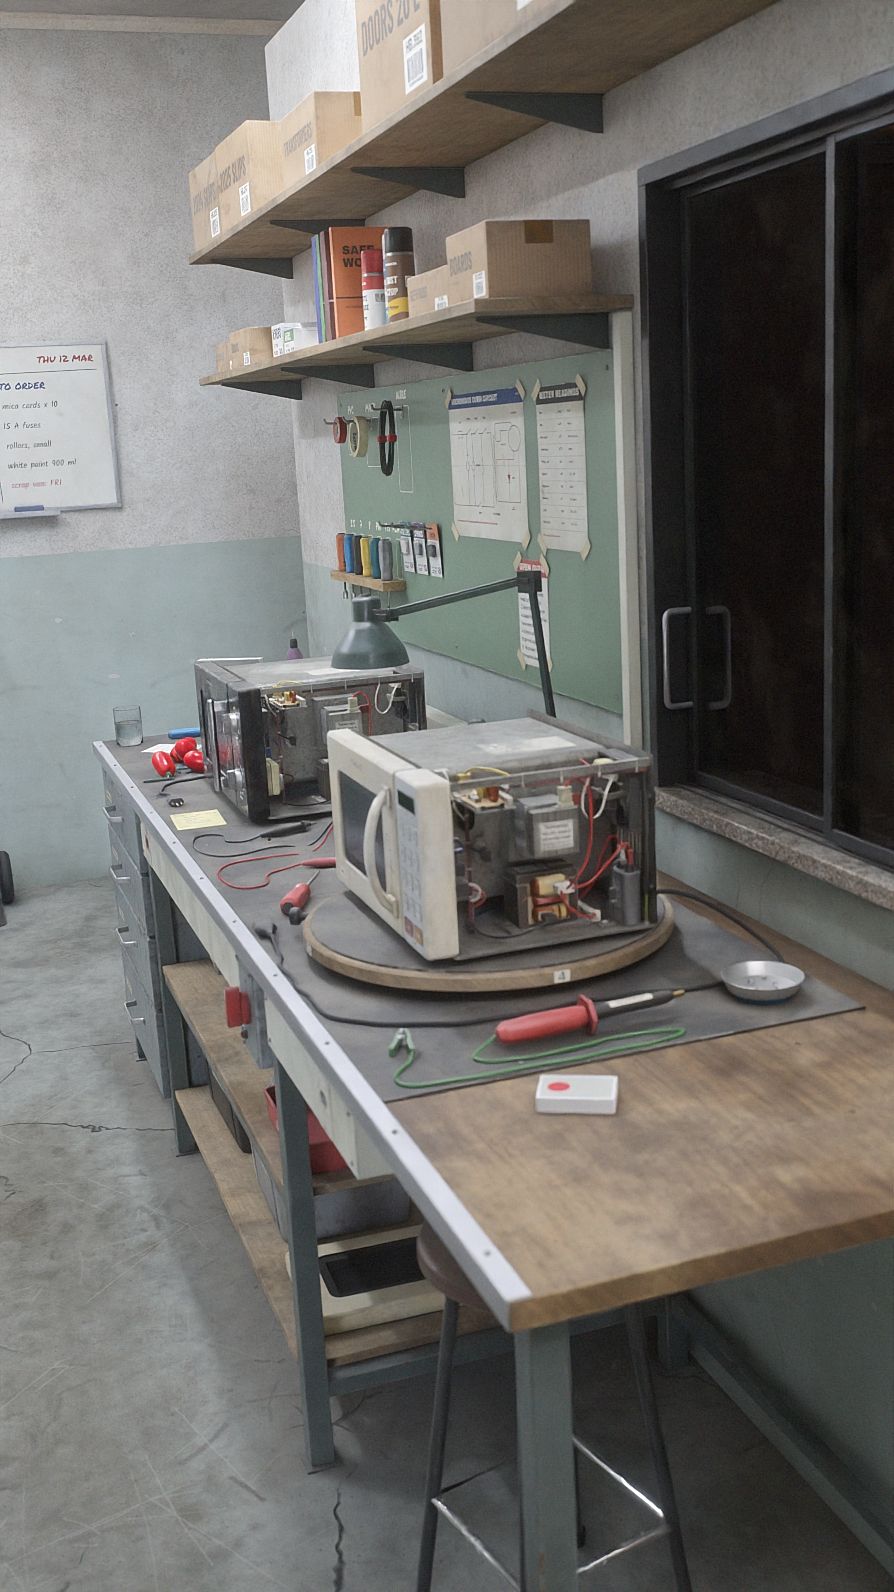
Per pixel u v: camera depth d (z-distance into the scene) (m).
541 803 2.109
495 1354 2.610
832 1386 2.321
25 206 5.577
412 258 2.960
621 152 2.457
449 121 2.631
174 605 6.045
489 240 2.410
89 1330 2.971
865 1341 2.215
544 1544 1.447
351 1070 1.868
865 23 1.837
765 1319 2.498
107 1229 3.356
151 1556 2.353
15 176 5.546
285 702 3.108
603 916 2.205
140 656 6.042
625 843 2.133
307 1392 2.499
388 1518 2.406
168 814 3.248
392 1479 2.496
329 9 3.795
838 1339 2.286
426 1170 1.602
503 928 2.165
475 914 2.237
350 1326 2.617
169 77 5.650
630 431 2.528
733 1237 1.445
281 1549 2.352
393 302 2.969
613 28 2.080
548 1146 1.650
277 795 3.295
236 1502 2.462
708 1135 1.654
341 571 4.121
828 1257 2.284
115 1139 3.795
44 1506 2.479
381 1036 1.971
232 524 6.057
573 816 2.098
